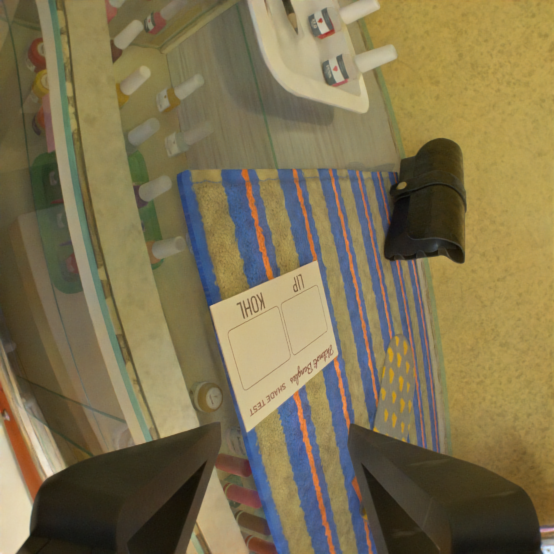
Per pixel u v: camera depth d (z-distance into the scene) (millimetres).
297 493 223
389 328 363
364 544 286
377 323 342
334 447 263
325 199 293
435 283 517
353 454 126
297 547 215
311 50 316
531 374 457
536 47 362
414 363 412
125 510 61
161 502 78
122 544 59
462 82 428
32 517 57
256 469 198
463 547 56
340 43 340
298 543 216
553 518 466
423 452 94
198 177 192
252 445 198
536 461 468
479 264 475
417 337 428
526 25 361
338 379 277
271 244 233
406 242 355
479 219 462
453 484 70
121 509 60
